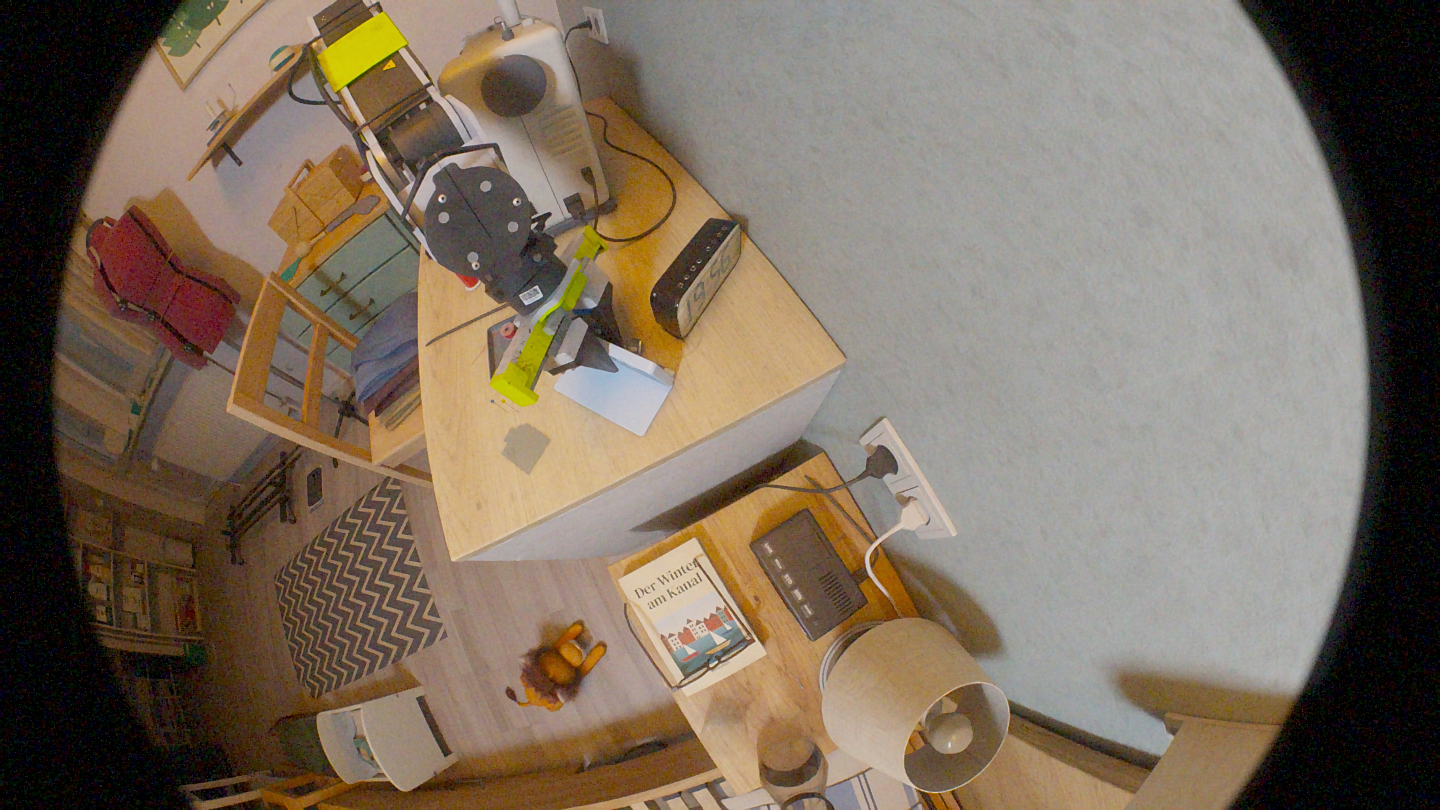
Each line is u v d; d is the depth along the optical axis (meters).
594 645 0.902
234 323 0.681
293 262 0.639
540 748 0.754
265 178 0.484
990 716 0.233
